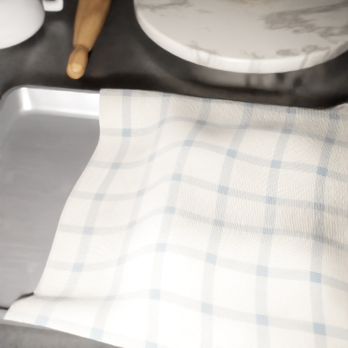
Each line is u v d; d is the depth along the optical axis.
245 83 0.846
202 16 0.884
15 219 0.690
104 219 0.684
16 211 0.698
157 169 0.701
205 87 0.841
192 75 0.857
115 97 0.774
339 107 0.762
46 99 0.797
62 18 0.946
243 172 0.686
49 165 0.744
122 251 0.639
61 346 0.593
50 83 0.846
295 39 0.848
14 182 0.726
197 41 0.845
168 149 0.706
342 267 0.599
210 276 0.592
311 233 0.622
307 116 0.742
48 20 0.943
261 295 0.585
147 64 0.873
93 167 0.738
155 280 0.590
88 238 0.669
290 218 0.640
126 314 0.575
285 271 0.594
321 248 0.608
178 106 0.753
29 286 0.634
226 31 0.860
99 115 0.769
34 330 0.604
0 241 0.671
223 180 0.678
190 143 0.700
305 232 0.623
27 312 0.574
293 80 0.850
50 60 0.879
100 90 0.780
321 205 0.655
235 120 0.742
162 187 0.670
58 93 0.790
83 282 0.630
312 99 0.825
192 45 0.839
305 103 0.819
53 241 0.671
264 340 0.558
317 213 0.646
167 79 0.852
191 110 0.752
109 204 0.698
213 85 0.843
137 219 0.663
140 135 0.757
